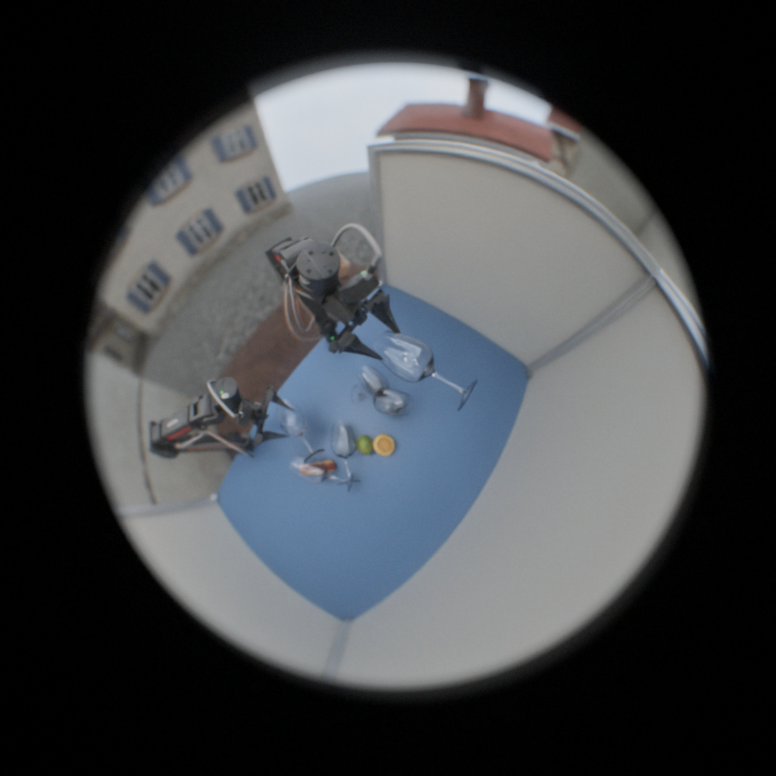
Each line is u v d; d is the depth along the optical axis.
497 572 0.168
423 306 0.758
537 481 0.280
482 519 0.356
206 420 0.227
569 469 0.210
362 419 0.573
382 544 0.407
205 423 0.231
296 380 0.627
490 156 0.132
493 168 0.163
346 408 0.587
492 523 0.311
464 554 0.291
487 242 0.361
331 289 0.230
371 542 0.409
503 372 0.633
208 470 0.798
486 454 0.519
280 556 0.346
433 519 0.442
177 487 0.391
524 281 0.382
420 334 0.698
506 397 0.594
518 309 0.476
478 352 0.667
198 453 0.814
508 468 0.425
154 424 0.136
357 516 0.447
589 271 0.201
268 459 0.507
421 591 0.253
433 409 0.584
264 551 0.342
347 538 0.412
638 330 0.115
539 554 0.132
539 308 0.410
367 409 0.586
